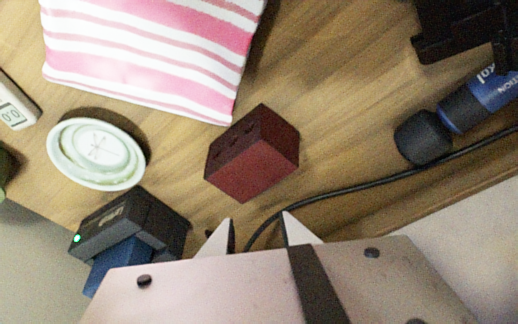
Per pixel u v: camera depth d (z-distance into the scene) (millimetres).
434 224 420
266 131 354
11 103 373
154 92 359
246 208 482
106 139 410
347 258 159
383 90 363
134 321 137
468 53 334
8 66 368
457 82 353
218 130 405
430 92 361
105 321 139
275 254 168
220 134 408
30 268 504
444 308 125
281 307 135
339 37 331
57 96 388
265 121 363
